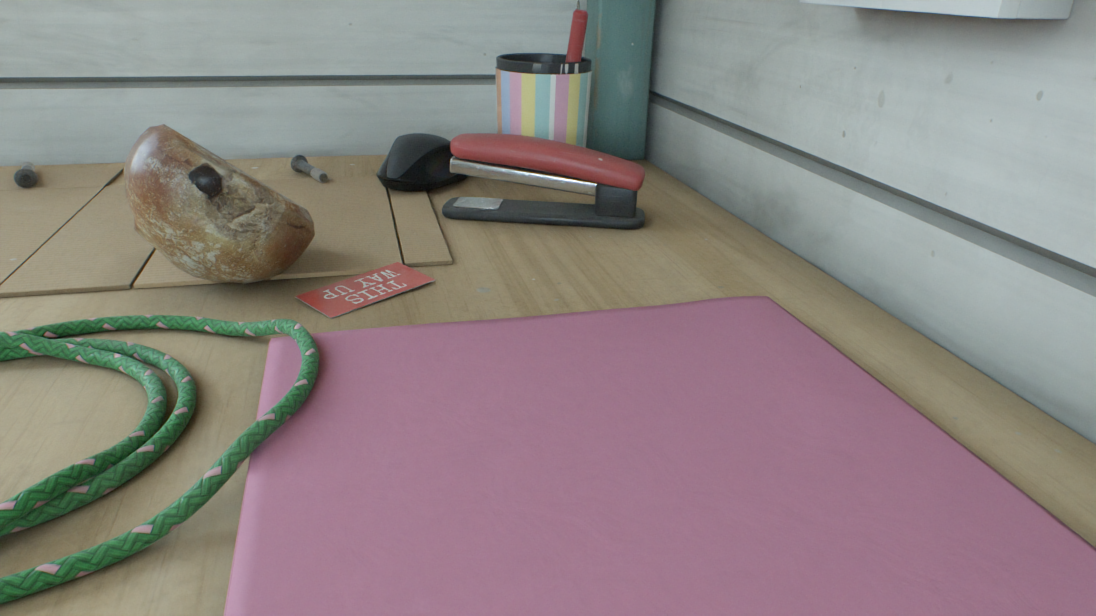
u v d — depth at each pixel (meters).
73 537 0.238
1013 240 0.346
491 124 0.839
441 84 0.809
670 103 0.710
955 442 0.277
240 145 0.781
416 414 0.284
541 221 0.547
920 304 0.403
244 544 0.217
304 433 0.270
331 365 0.316
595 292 0.436
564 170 0.532
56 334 0.360
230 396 0.319
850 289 0.453
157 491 0.260
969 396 0.338
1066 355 0.320
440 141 0.623
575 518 0.232
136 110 0.744
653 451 0.266
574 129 0.643
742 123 0.573
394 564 0.212
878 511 0.239
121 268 0.440
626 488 0.247
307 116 0.787
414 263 0.463
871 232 0.438
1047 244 0.325
